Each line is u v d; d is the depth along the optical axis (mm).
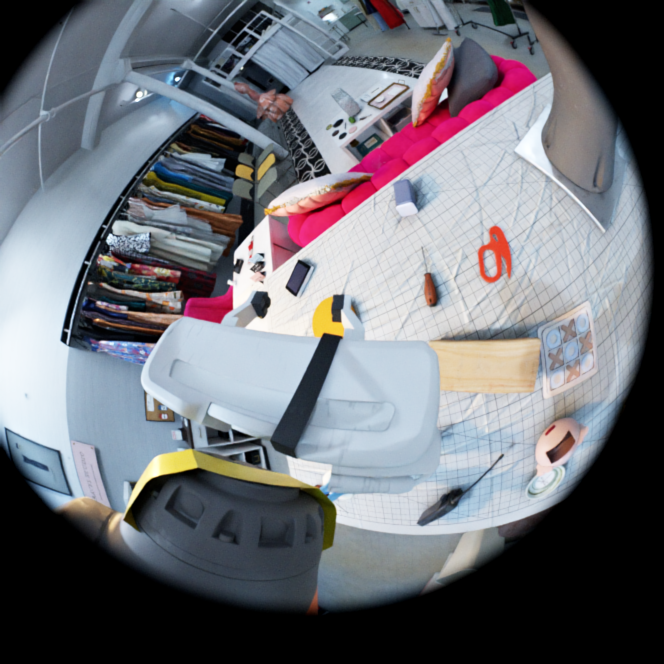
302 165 2869
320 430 73
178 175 2859
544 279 188
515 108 213
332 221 1098
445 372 243
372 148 1769
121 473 654
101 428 852
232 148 4452
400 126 1511
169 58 2300
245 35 3487
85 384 991
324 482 239
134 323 1514
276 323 744
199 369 109
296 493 54
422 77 711
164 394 83
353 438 67
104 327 1248
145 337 1526
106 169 2152
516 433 128
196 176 3242
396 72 1837
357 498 278
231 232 3208
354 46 3290
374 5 1448
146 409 1391
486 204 311
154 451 1137
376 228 533
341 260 598
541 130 158
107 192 2095
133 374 1519
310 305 640
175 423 1541
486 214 309
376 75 2171
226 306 2066
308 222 1218
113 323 1353
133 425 1168
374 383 87
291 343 116
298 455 64
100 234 1715
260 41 3551
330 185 850
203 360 112
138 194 2275
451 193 383
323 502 59
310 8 3430
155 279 1890
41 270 956
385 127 1503
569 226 141
